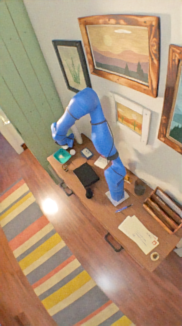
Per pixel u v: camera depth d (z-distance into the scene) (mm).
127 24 407
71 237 1787
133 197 1077
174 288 1239
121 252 1586
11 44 864
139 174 1118
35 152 1592
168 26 330
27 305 1382
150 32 373
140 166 1034
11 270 1652
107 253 1610
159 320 1078
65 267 1596
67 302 1365
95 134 702
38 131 1470
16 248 1809
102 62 654
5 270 1659
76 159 1361
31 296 1444
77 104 584
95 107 648
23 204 2158
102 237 1721
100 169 1258
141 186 1105
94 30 540
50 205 2076
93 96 597
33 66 1070
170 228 895
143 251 867
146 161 934
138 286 1344
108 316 1215
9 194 2304
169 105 520
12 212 2118
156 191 991
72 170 1259
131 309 1218
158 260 815
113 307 1264
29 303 1395
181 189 800
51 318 1273
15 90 1099
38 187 2274
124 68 582
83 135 1504
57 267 1608
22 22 801
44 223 1944
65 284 1485
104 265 1542
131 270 1455
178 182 788
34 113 1330
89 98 584
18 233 1924
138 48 462
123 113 801
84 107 582
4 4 640
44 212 2035
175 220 895
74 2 488
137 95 645
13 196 2268
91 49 642
